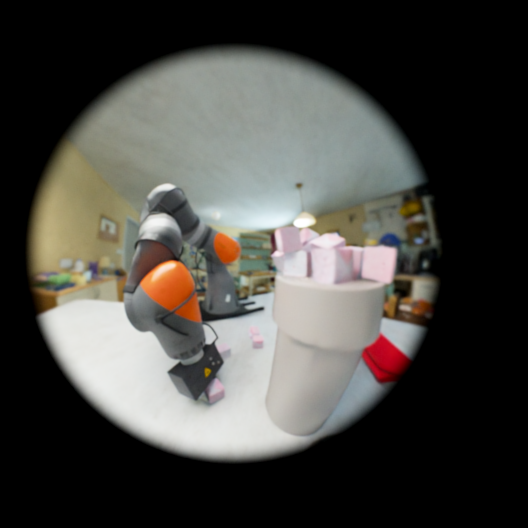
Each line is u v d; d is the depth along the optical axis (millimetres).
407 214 782
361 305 67
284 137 752
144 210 351
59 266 489
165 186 351
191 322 187
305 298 101
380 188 968
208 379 164
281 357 127
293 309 112
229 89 388
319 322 85
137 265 219
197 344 178
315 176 1206
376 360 133
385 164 594
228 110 545
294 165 1096
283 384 108
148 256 238
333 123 484
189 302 197
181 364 171
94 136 423
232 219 3286
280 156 997
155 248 246
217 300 595
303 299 103
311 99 370
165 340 156
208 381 161
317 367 83
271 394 126
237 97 444
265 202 2167
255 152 982
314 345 83
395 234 1020
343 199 1577
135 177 1160
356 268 99
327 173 1090
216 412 123
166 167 1121
